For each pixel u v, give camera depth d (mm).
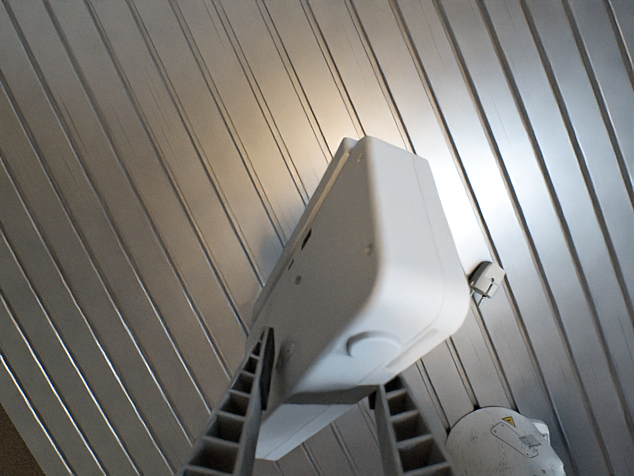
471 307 535
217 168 512
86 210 522
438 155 506
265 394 135
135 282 535
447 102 496
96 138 508
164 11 484
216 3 494
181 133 506
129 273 534
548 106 495
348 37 487
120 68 506
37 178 516
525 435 510
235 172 512
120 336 547
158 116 503
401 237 106
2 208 523
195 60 493
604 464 568
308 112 512
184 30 499
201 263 530
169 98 500
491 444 499
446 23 489
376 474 573
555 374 548
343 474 574
